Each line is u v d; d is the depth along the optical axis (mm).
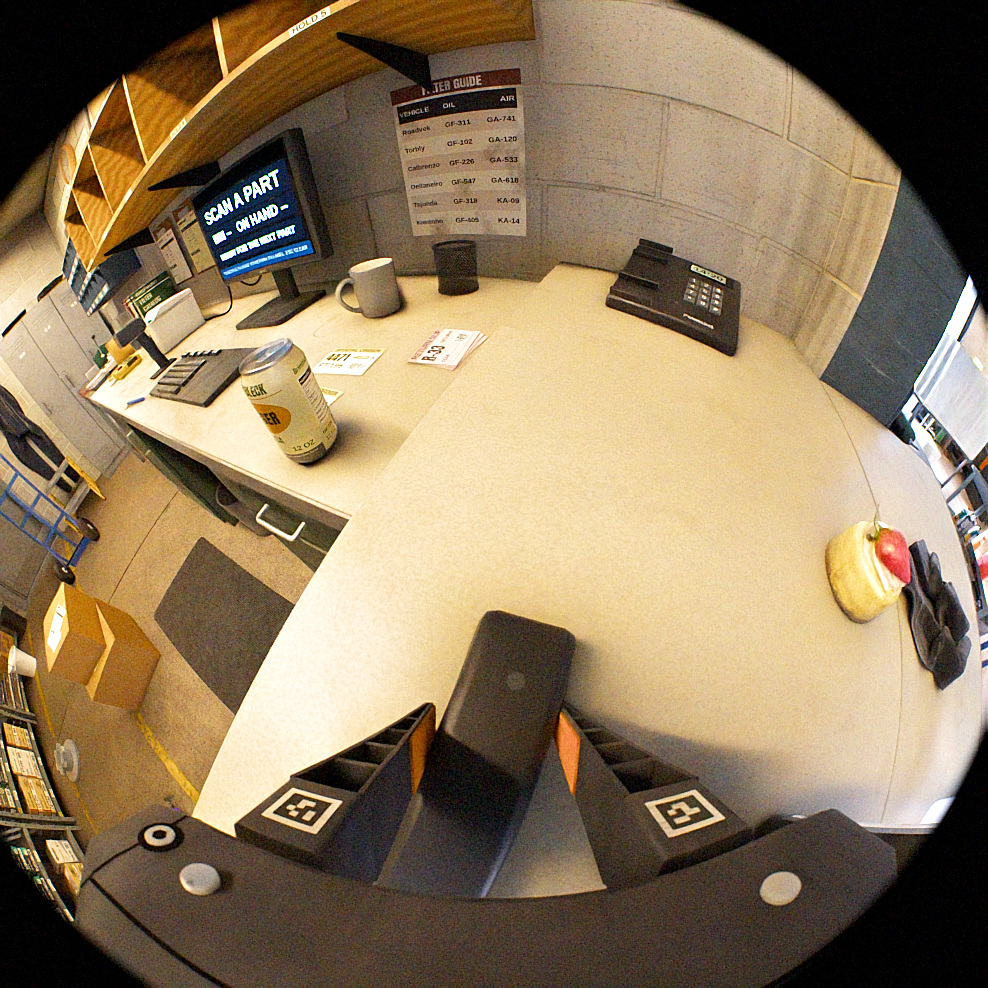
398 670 160
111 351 852
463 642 166
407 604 179
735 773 105
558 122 256
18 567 1192
